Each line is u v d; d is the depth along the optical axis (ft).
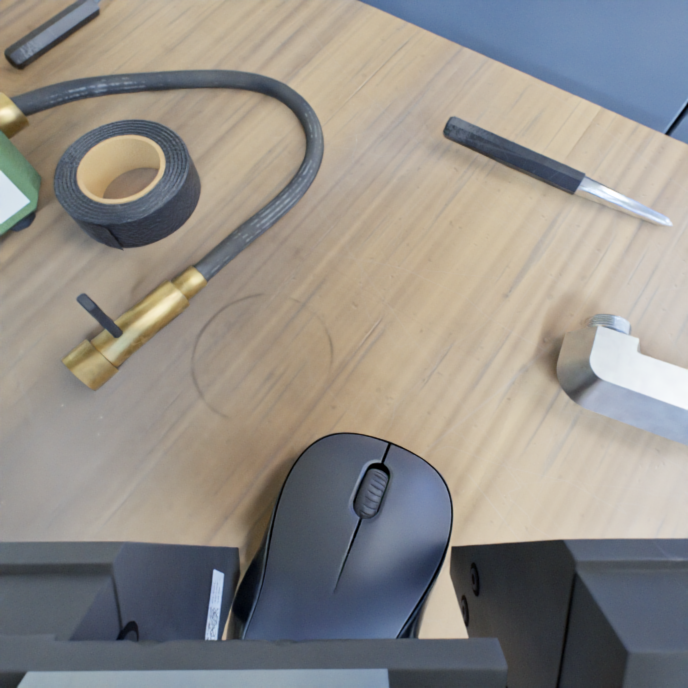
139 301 0.717
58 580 0.236
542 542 0.281
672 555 0.244
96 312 0.568
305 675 0.176
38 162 0.825
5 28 0.961
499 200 0.771
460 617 0.550
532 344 0.675
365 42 0.920
